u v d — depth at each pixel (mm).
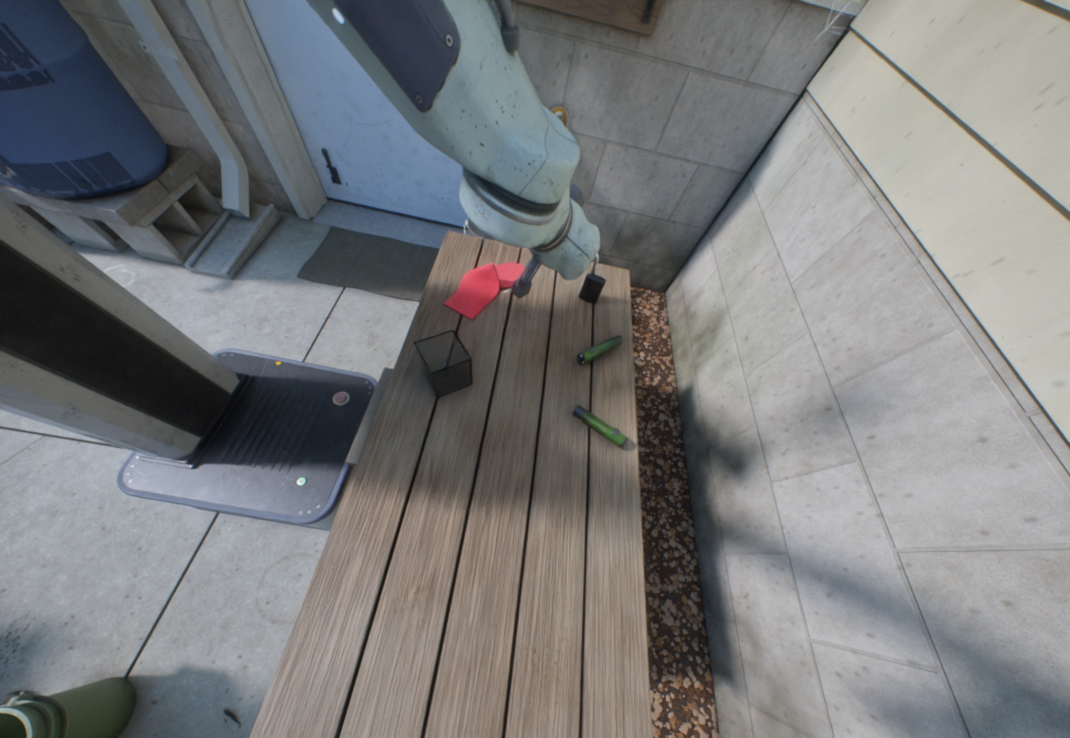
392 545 422
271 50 1092
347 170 1413
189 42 1004
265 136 1187
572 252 321
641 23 836
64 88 861
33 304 430
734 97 947
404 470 466
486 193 206
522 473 489
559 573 432
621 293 708
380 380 546
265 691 744
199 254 1256
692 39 858
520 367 579
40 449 905
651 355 1391
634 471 516
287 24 1031
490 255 705
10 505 837
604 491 494
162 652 750
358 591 392
